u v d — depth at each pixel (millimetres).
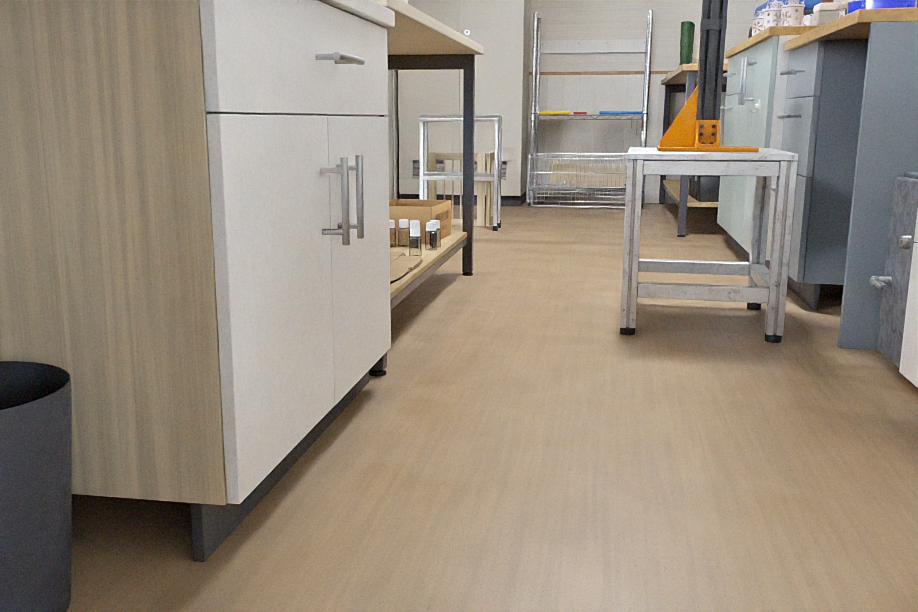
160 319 1080
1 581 928
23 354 1122
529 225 4736
